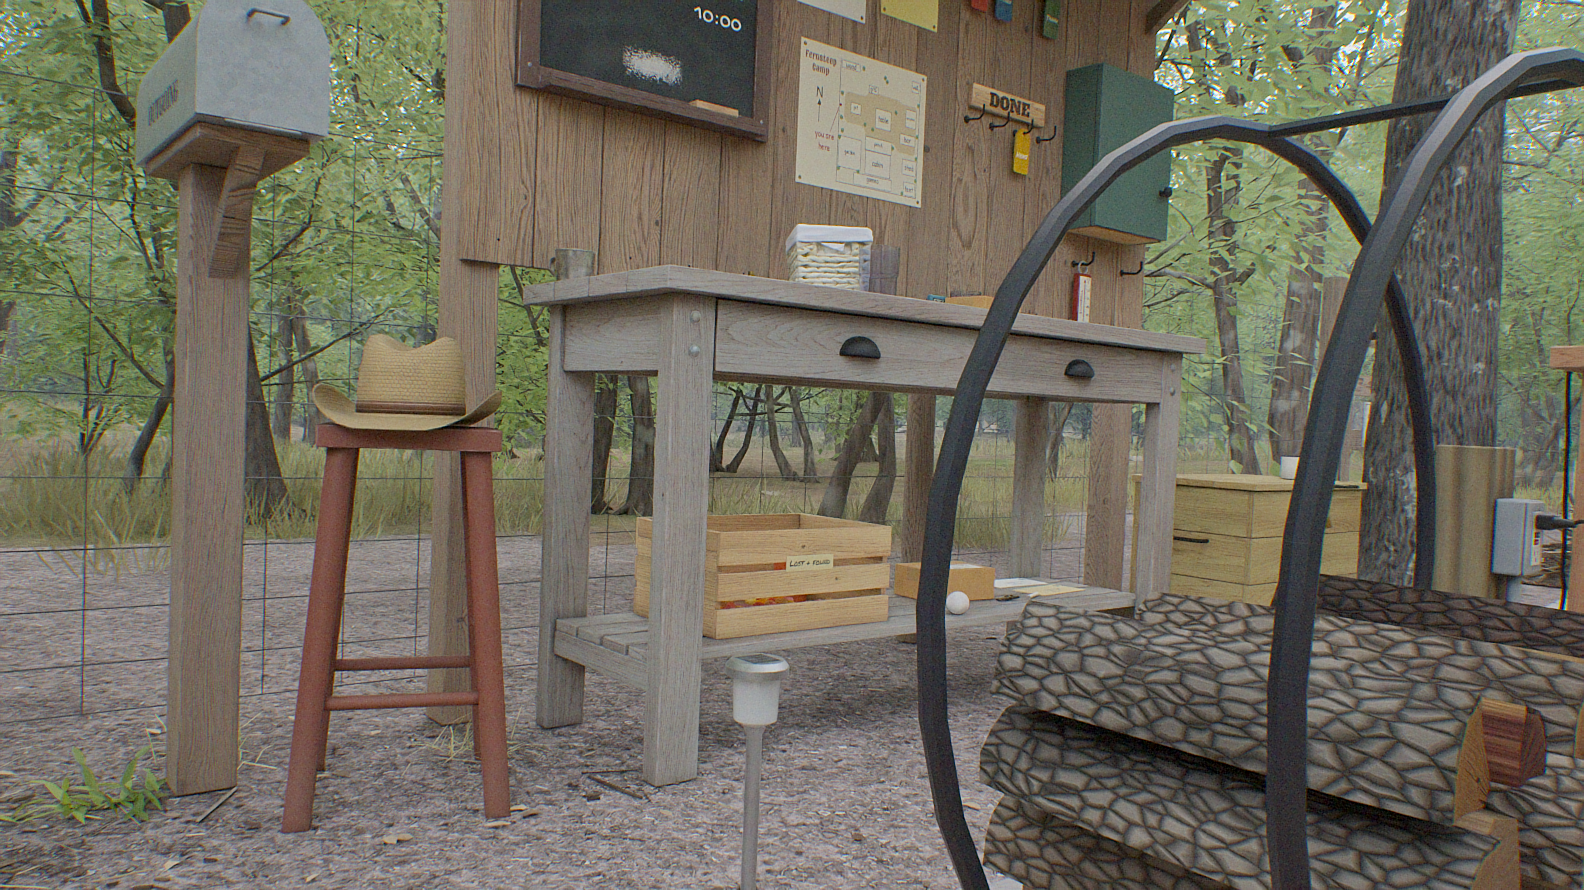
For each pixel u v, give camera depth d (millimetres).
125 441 13546
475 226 2194
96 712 2053
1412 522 3785
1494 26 3650
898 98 2874
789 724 2355
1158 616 1112
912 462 3254
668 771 1933
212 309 1773
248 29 1561
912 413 3252
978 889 894
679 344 1901
